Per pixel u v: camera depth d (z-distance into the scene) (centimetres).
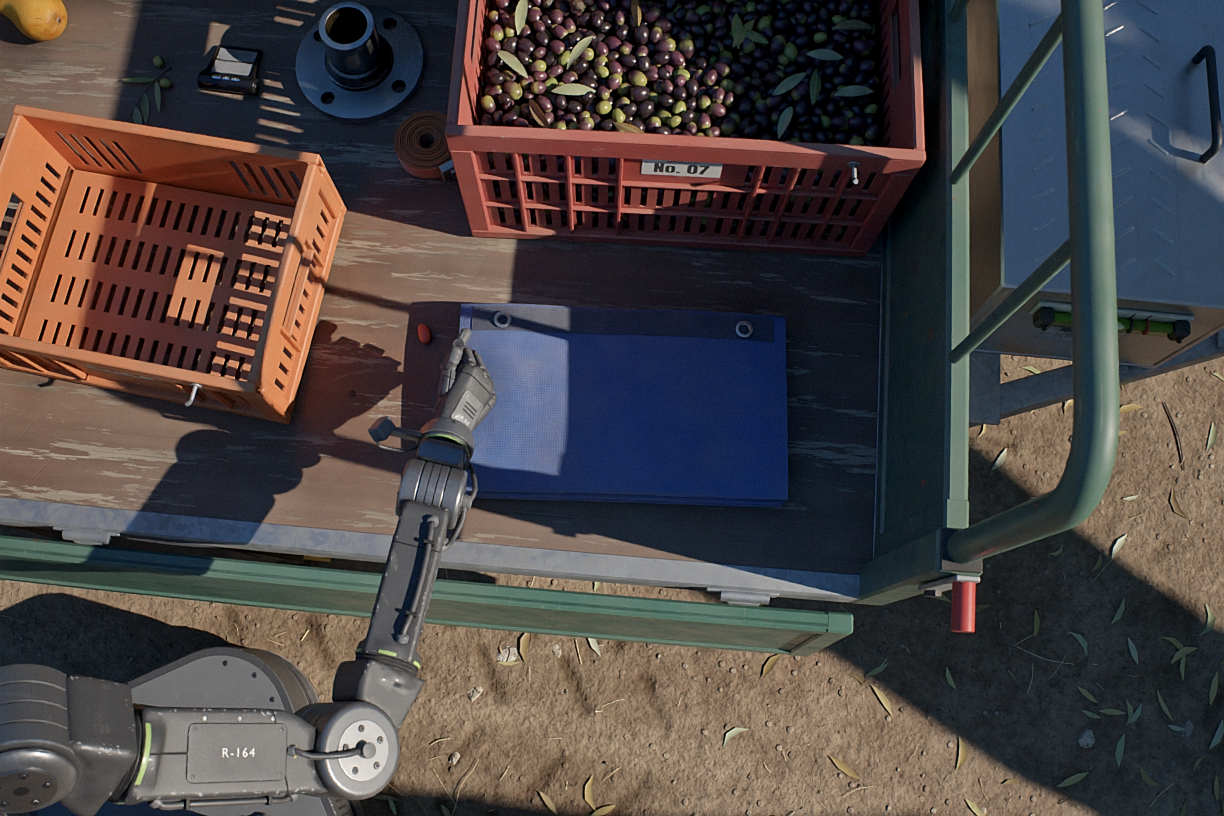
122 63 155.6
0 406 143.8
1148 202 134.6
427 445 124.8
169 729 95.1
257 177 141.6
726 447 138.5
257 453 142.8
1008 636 200.1
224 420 143.8
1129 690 198.0
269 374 134.2
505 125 134.8
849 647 199.2
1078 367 79.6
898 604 201.2
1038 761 195.0
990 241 138.5
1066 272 132.3
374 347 146.3
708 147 121.0
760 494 137.3
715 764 194.3
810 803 193.0
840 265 149.7
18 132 135.3
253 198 149.0
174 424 143.6
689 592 201.2
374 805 192.0
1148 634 200.3
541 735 195.0
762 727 195.9
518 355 140.7
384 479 142.3
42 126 137.7
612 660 198.2
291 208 148.9
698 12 138.7
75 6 157.7
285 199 147.3
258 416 141.1
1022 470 207.2
